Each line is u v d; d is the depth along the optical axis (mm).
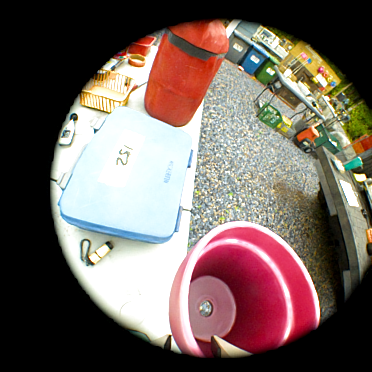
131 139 308
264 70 3332
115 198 250
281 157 2483
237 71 3133
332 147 2940
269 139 2507
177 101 442
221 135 1865
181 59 335
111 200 245
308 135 2776
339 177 1166
